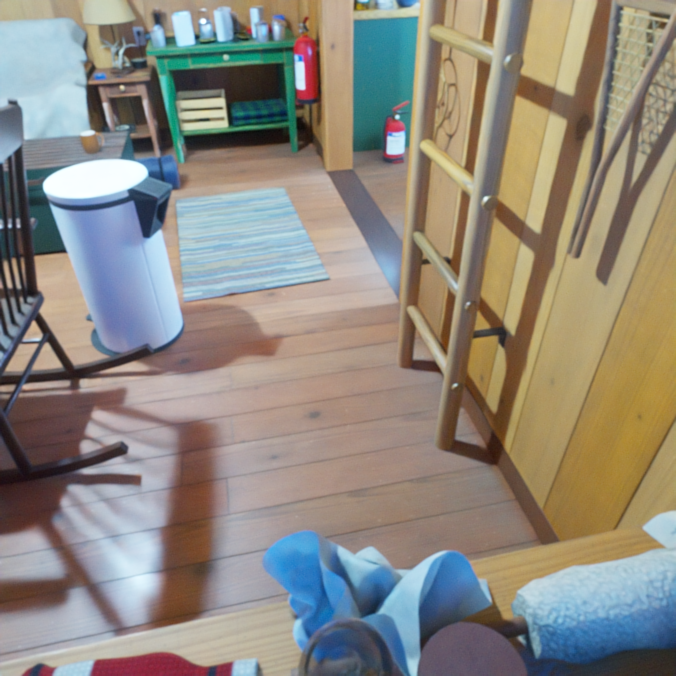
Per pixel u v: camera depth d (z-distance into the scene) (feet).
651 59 2.649
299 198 11.097
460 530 5.006
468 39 3.889
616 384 3.542
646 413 3.306
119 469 5.666
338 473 5.554
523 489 5.070
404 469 5.574
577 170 3.615
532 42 3.904
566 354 4.057
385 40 11.816
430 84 4.737
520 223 4.433
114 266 6.299
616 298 3.421
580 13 3.362
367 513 5.172
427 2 4.384
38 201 8.832
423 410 6.234
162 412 6.311
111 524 5.148
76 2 12.105
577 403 4.009
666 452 3.188
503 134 3.697
